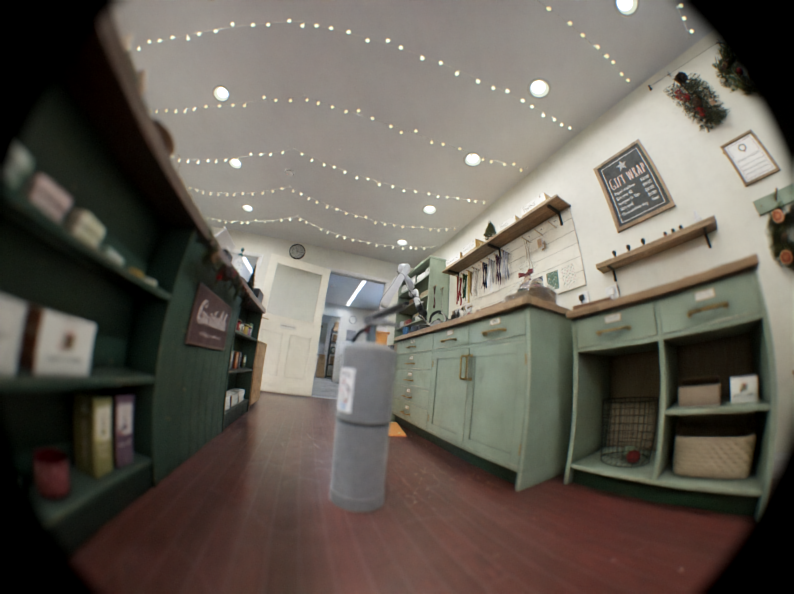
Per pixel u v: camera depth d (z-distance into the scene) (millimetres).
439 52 1052
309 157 2087
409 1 718
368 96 1445
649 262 926
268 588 245
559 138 1504
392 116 1624
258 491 638
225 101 1310
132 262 458
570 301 1474
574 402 906
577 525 466
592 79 903
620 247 1120
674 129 629
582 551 339
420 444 1597
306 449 1202
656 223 871
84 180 205
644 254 921
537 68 996
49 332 146
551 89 1113
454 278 3075
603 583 201
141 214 448
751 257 238
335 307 7551
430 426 1639
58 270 192
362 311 7839
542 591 248
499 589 287
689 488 299
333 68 1196
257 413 1752
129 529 198
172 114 1254
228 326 1134
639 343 670
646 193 908
